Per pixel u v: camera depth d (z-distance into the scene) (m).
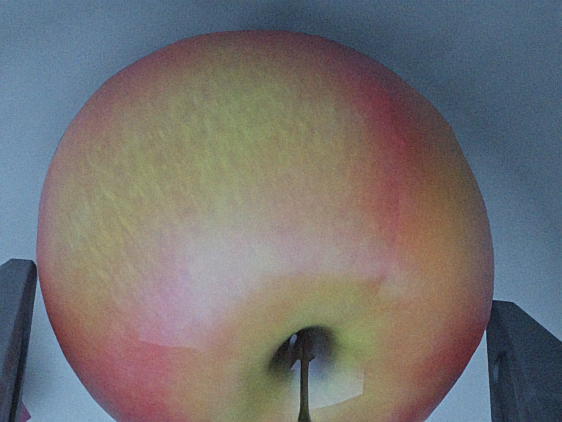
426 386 0.150
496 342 0.166
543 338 0.164
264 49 0.145
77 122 0.153
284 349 0.151
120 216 0.139
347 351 0.147
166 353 0.140
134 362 0.142
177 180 0.136
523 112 0.187
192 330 0.137
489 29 0.174
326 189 0.134
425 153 0.141
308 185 0.134
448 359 0.148
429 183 0.139
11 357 0.149
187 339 0.138
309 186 0.134
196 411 0.145
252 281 0.134
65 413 0.229
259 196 0.134
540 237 0.208
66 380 0.222
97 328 0.144
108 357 0.145
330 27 0.171
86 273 0.143
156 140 0.139
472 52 0.177
